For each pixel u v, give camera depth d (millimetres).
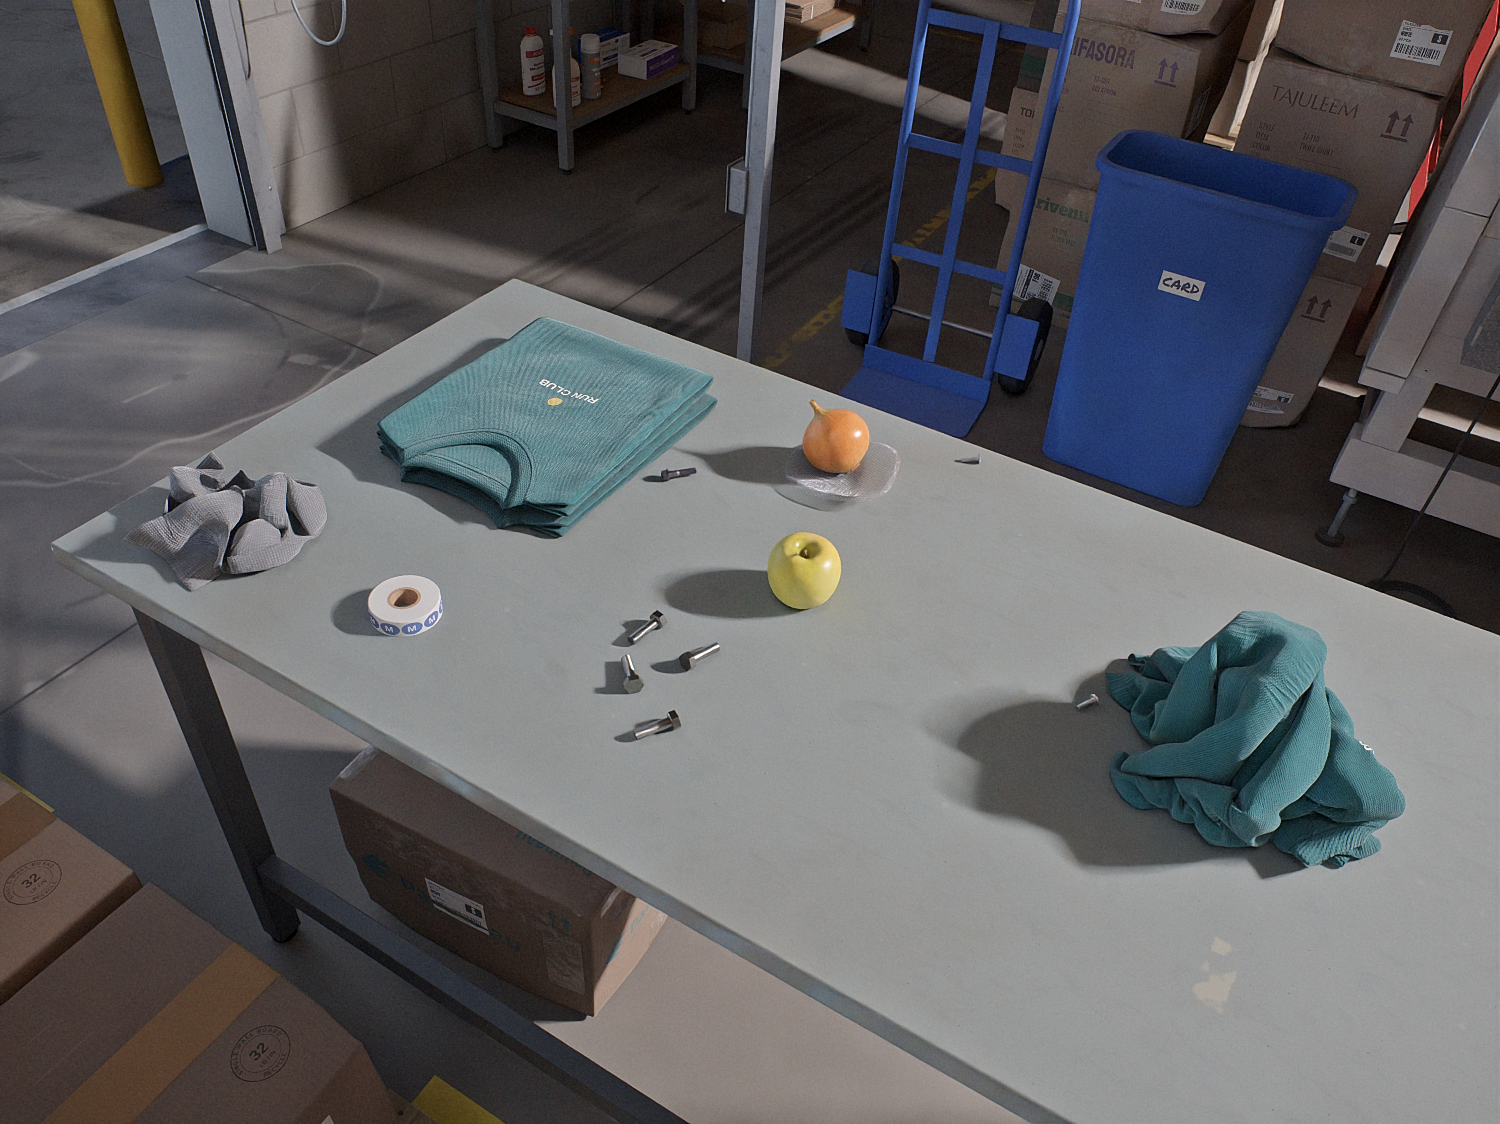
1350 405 3131
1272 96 2545
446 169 3947
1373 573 2567
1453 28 2307
